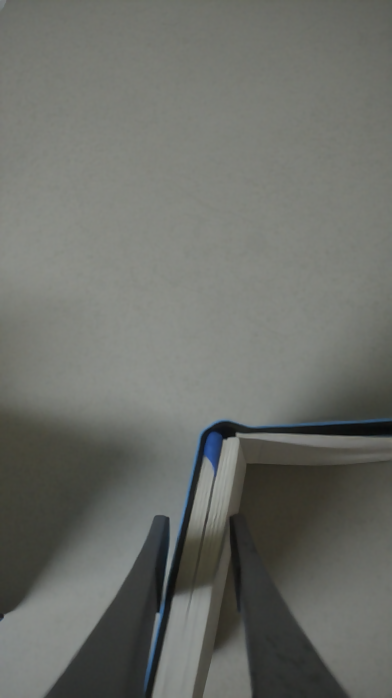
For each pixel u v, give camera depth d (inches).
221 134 14.55
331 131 14.13
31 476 12.21
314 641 10.47
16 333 13.41
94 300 13.43
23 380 12.98
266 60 15.15
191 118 14.84
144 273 13.50
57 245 14.08
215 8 16.01
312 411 11.88
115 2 16.61
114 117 15.19
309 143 14.10
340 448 5.99
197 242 13.59
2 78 16.20
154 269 13.50
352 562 10.82
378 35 14.93
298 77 14.82
